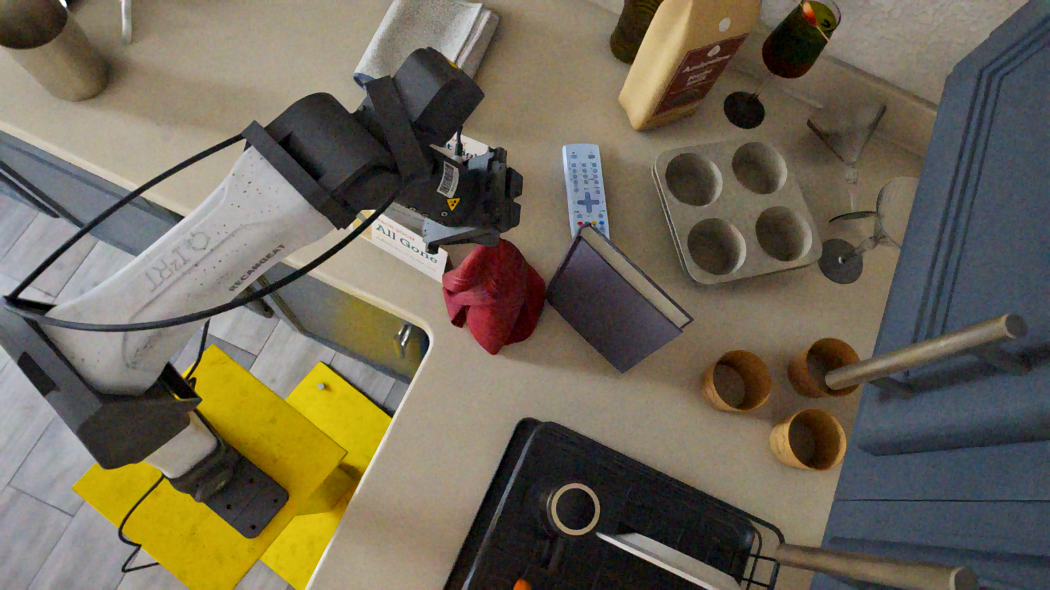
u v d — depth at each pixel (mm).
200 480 704
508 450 850
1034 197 357
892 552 325
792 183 968
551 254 945
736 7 816
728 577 673
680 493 791
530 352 899
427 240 604
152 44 957
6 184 1461
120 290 413
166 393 499
